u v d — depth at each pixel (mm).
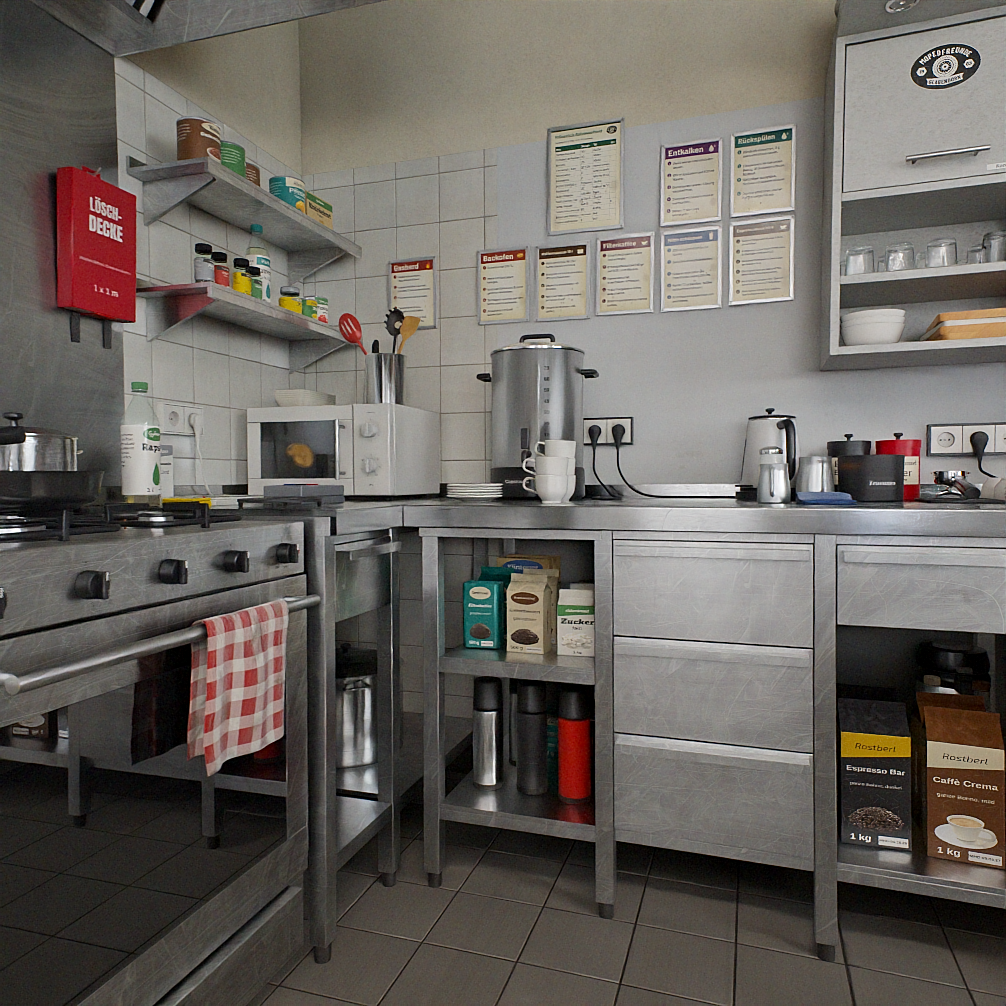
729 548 1570
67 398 1756
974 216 1970
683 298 2250
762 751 1582
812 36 2132
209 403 2203
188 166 1870
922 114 1790
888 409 2095
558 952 1583
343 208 2600
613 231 2315
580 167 2335
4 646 909
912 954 1588
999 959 1578
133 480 1701
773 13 2162
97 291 1777
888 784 1599
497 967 1537
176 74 2086
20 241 1649
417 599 2553
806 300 2152
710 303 2226
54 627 1016
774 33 2162
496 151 2425
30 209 1671
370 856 1981
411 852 2000
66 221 1715
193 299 1928
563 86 2352
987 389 2022
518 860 1955
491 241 2438
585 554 2368
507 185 2416
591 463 2355
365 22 2555
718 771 1610
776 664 1538
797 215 2154
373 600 1719
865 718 1629
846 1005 1436
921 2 1717
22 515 1068
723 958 1566
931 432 2046
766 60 2170
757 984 1490
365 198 2573
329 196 2615
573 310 2353
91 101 1824
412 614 2560
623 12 2290
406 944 1612
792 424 1921
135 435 1699
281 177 2255
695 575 1614
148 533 1191
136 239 1949
